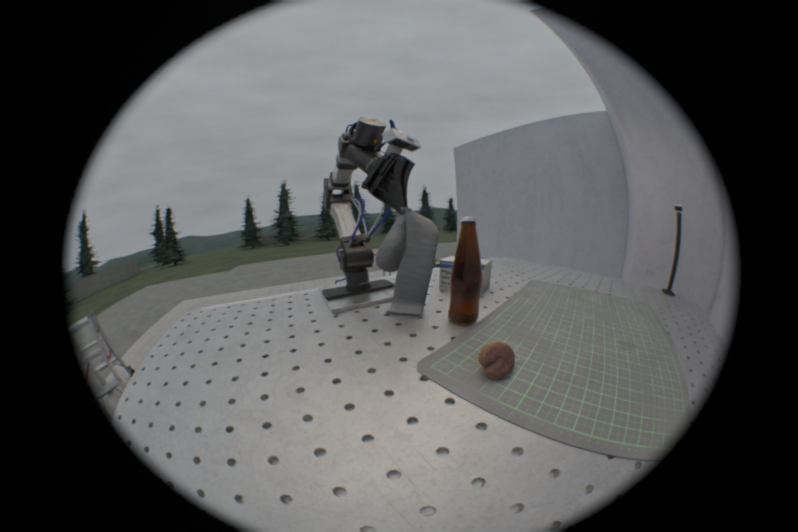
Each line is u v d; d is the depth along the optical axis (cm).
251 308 43.8
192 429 7.3
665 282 36.3
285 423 13.6
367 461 10.4
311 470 8.4
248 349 26.3
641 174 35.8
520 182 295.7
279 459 8.7
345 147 35.8
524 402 15.5
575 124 156.3
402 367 24.7
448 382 20.9
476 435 12.7
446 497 6.0
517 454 9.7
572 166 199.9
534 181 270.7
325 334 33.4
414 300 44.0
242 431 10.6
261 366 22.6
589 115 124.9
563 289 49.1
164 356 17.1
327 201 55.7
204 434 7.6
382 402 18.3
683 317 14.5
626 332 21.5
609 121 102.2
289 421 14.0
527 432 11.5
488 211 380.4
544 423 11.7
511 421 13.4
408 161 32.4
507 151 292.9
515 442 10.7
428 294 53.7
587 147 161.9
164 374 13.0
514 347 26.4
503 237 363.4
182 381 13.9
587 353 20.4
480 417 15.0
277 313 41.6
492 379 20.4
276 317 39.5
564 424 10.6
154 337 99.8
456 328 34.5
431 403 17.9
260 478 5.5
